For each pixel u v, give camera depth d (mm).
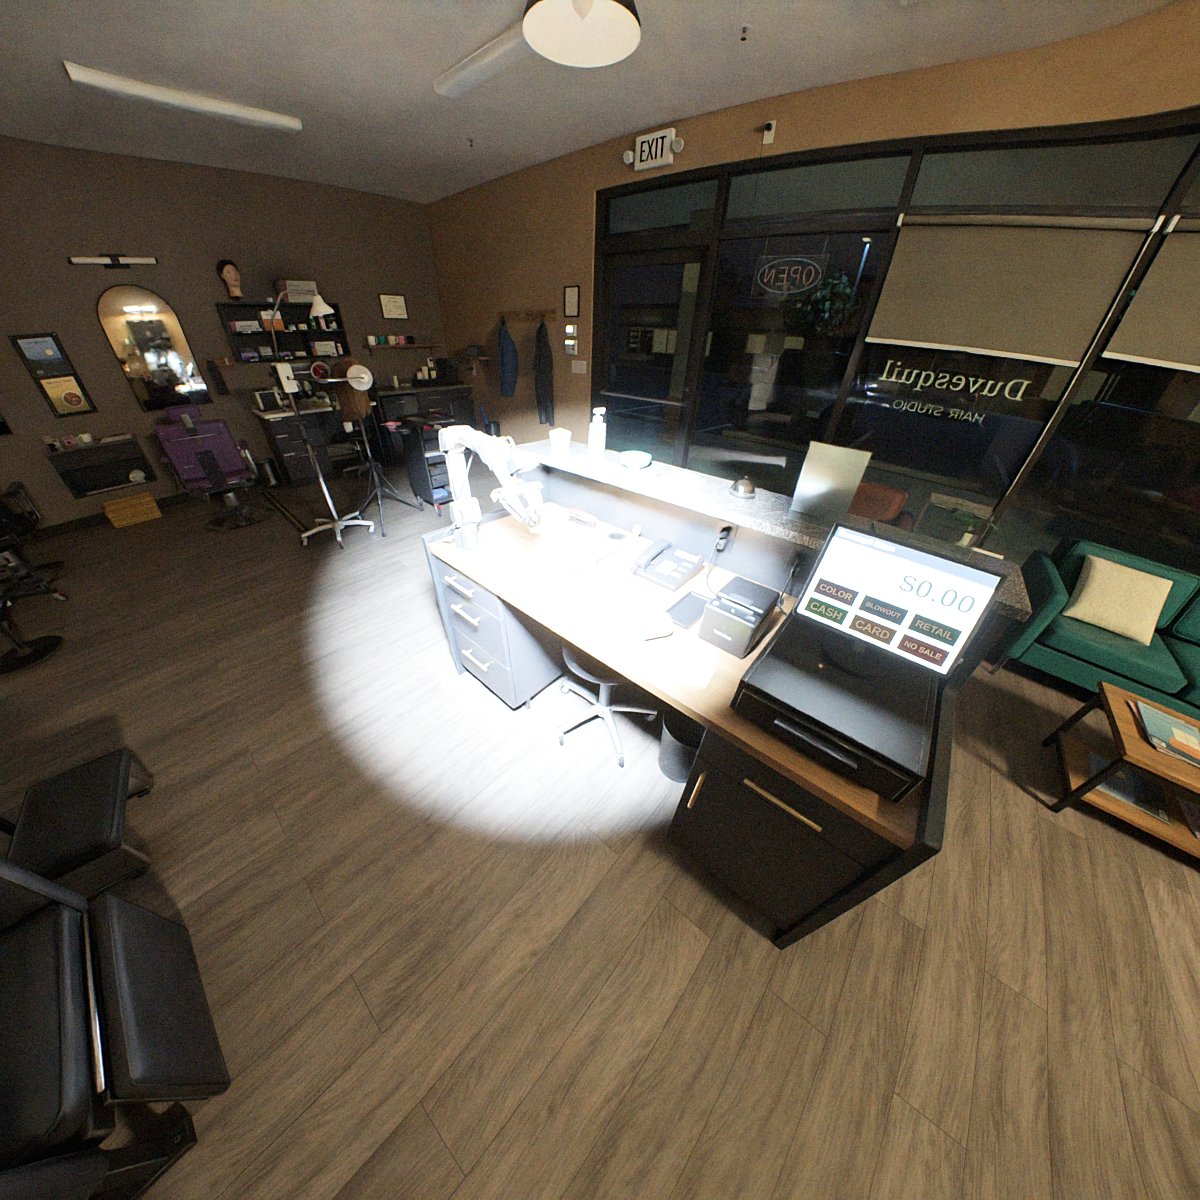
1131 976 930
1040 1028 863
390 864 1204
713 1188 682
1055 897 1126
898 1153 708
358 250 3875
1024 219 1586
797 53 1607
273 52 1619
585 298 3416
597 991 970
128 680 1761
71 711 1583
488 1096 796
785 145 2064
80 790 1077
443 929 1070
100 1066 551
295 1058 816
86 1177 466
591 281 3301
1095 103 1289
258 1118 724
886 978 985
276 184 3160
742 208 4312
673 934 1082
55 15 1313
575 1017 924
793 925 980
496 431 4920
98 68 1580
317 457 4084
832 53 1572
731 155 2254
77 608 2212
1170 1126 702
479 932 1069
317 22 1459
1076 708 1823
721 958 1035
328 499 2941
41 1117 469
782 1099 796
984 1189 652
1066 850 1249
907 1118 753
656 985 983
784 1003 949
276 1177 656
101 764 1156
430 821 1326
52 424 2772
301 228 3448
